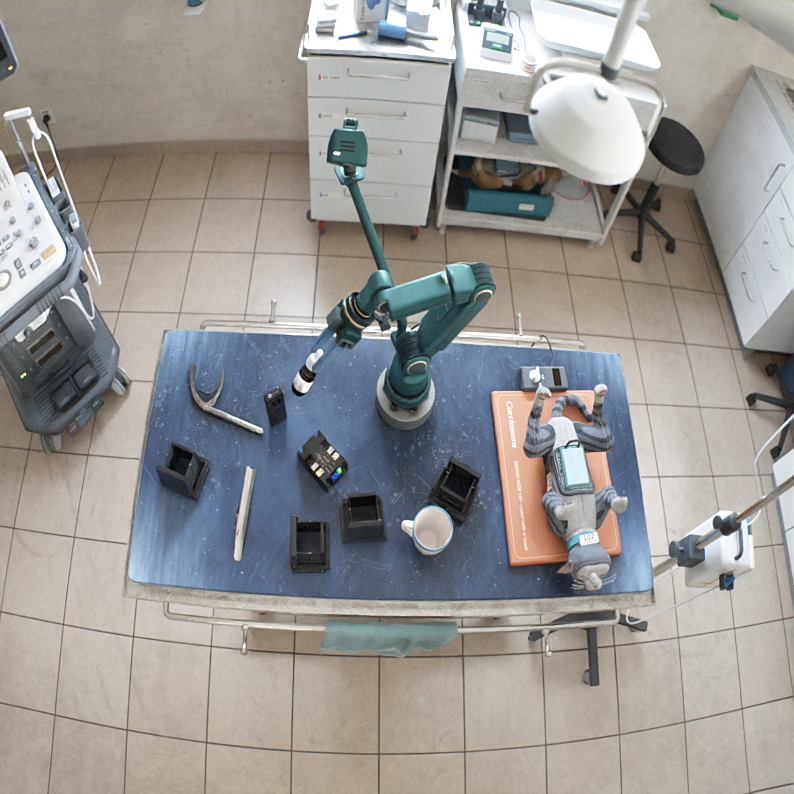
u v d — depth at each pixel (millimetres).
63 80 2361
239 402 1441
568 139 760
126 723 1726
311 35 1875
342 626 1273
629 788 1768
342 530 1314
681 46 2254
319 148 2205
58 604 1862
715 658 1986
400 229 2714
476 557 1332
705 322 2677
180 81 2472
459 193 2679
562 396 1486
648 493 2265
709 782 1776
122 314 2395
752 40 2156
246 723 1784
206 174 2773
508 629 1308
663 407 2444
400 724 1834
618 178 775
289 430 1423
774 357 2642
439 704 1872
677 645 2004
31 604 1844
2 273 1507
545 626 1316
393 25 1857
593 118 745
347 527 1243
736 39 2168
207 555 1275
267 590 1258
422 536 1335
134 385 2261
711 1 433
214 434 1399
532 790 1760
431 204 2800
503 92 2047
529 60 1991
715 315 2705
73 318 1974
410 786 1745
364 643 1344
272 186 2767
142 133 2702
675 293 2731
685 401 2468
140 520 1290
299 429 1426
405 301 1108
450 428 1464
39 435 2125
